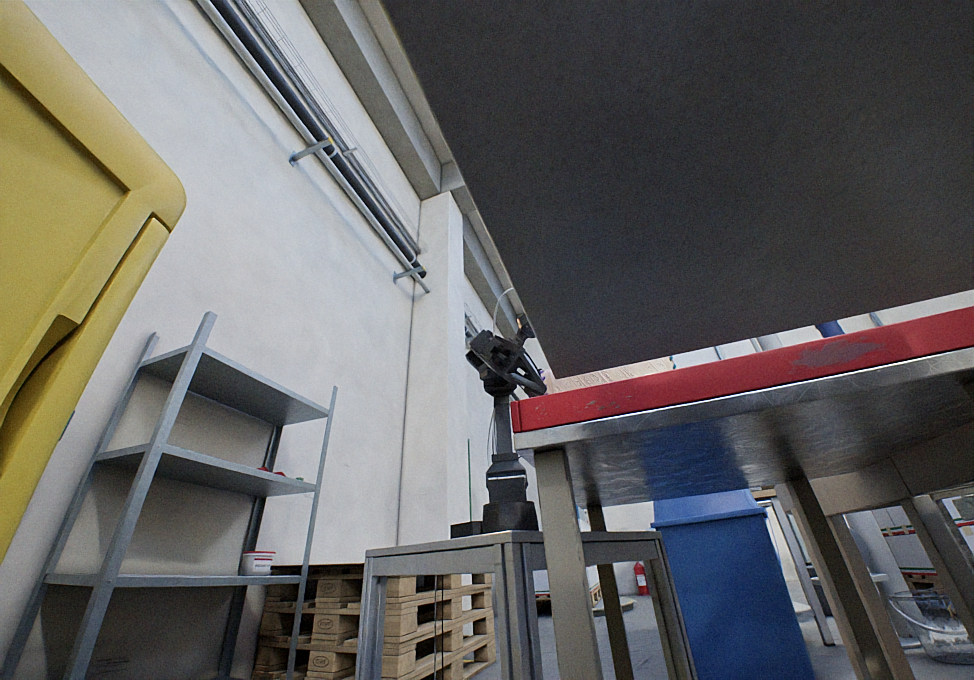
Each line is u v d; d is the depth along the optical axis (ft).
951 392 1.245
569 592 1.237
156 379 4.966
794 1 0.424
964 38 0.450
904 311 19.604
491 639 7.322
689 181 0.653
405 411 11.461
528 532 1.738
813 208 0.713
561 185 0.652
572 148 0.593
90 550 3.810
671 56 0.481
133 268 2.021
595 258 0.814
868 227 0.760
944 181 0.658
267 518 6.123
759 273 0.882
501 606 1.566
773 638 4.415
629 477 2.133
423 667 5.008
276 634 5.298
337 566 5.313
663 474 2.126
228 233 6.682
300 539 6.655
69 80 1.709
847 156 0.613
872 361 1.189
